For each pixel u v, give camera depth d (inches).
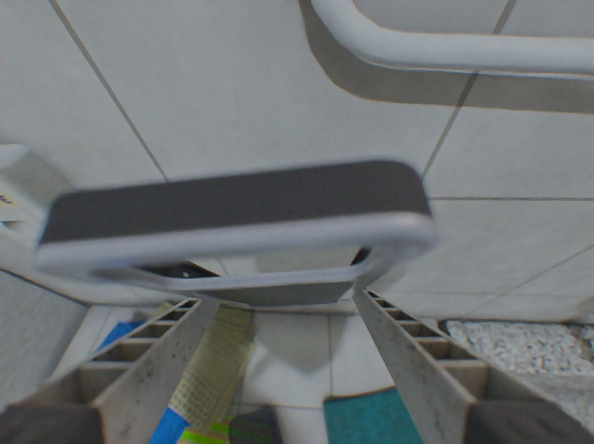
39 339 16.02
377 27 3.45
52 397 2.26
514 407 2.00
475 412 2.00
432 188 7.03
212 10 4.01
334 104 5.19
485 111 5.13
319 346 16.34
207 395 13.58
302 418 14.01
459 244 9.36
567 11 3.77
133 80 5.00
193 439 13.57
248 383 15.24
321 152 6.22
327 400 14.32
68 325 17.98
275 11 3.98
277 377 15.36
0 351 13.96
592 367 14.70
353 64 4.55
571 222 7.93
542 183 6.65
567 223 7.98
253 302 5.80
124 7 4.04
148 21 4.18
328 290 4.31
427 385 2.66
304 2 3.87
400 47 3.52
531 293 12.84
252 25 4.15
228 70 4.75
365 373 15.22
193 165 6.81
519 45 3.42
